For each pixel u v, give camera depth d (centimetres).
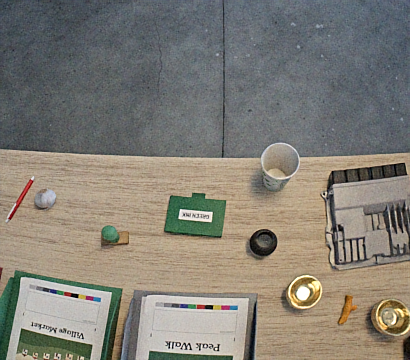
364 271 70.8
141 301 77.6
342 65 200.2
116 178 95.7
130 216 89.6
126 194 92.9
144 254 84.0
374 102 184.2
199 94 208.0
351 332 64.4
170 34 234.2
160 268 81.5
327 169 86.1
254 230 82.2
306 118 188.2
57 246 88.4
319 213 80.9
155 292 78.3
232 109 199.4
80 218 91.5
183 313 74.4
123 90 218.5
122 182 94.8
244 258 79.2
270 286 74.4
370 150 171.1
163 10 246.0
